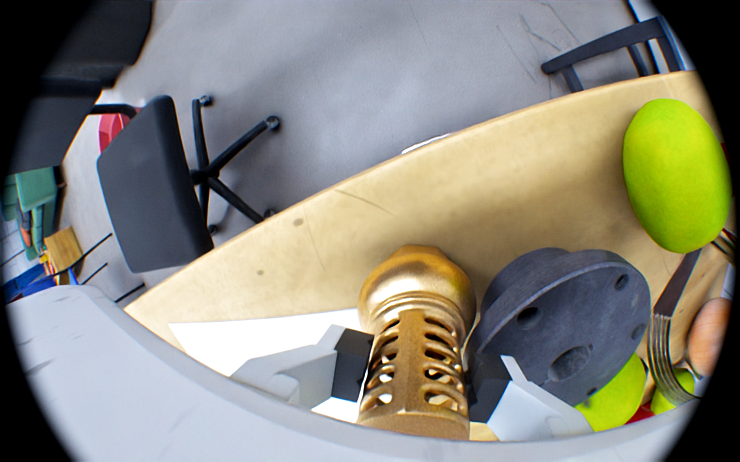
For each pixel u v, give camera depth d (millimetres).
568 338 76
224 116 842
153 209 500
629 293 65
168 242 528
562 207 105
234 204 837
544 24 532
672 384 75
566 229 108
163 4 634
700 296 93
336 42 692
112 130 744
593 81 565
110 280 1491
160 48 739
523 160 101
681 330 110
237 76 775
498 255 120
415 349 69
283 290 150
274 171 898
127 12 497
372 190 119
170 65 773
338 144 828
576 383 85
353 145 822
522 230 113
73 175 1168
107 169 489
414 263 97
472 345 91
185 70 779
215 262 153
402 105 748
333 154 843
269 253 142
